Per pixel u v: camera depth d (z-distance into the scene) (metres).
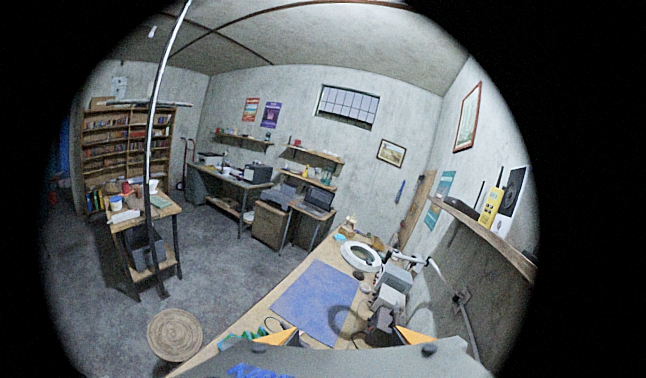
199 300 1.441
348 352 0.052
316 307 0.696
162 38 0.889
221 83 2.551
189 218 2.579
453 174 0.727
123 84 1.316
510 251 0.104
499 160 0.275
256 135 2.532
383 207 1.932
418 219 1.294
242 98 2.442
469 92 0.447
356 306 0.749
